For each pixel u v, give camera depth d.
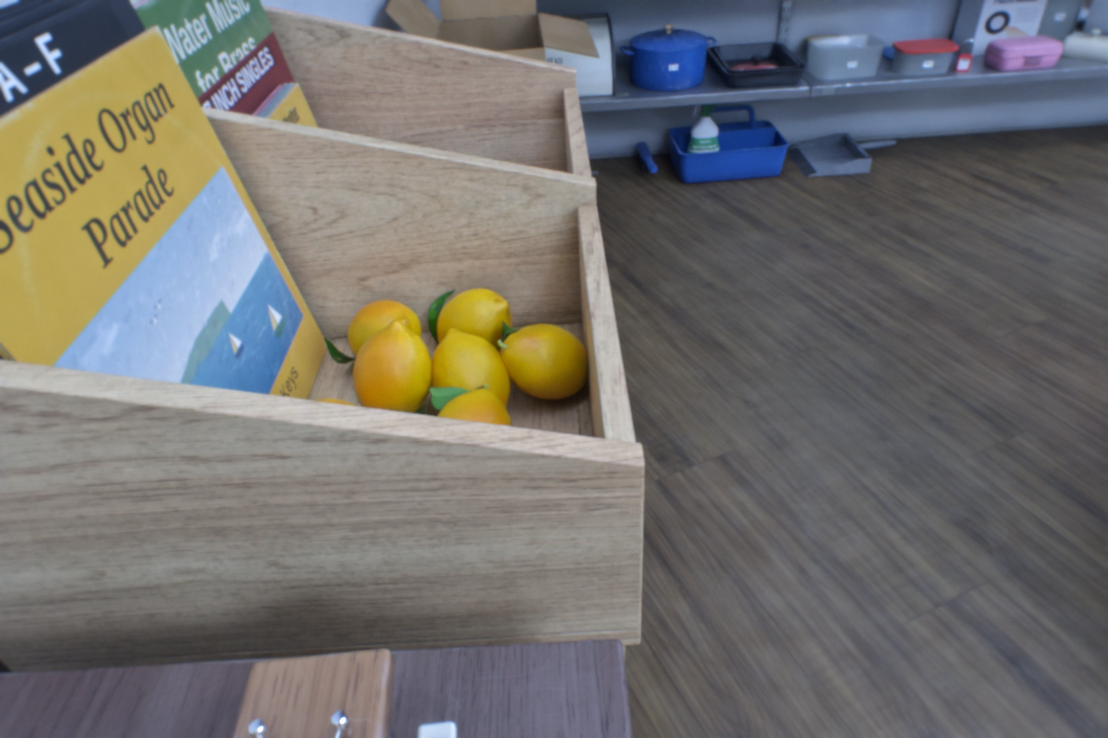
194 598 0.448
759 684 1.093
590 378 0.615
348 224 0.692
